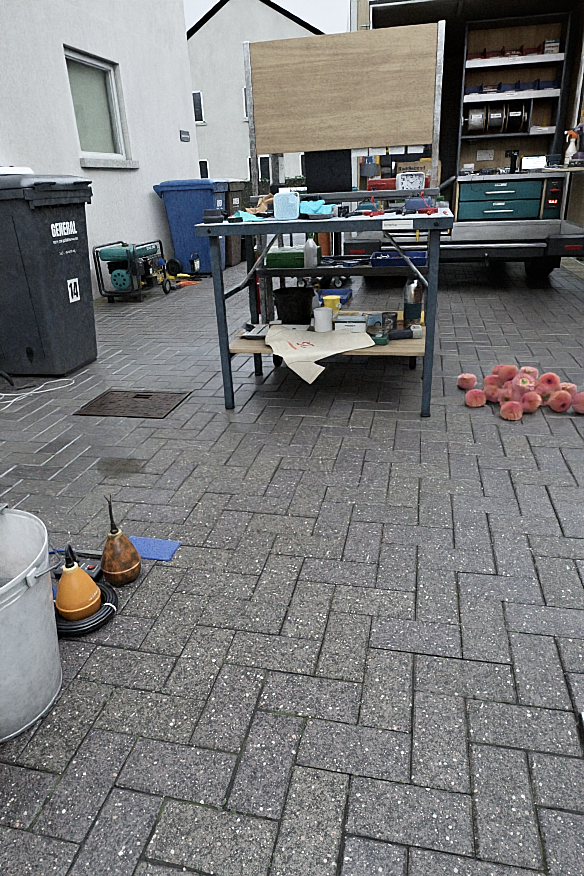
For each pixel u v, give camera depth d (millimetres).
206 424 2445
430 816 893
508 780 940
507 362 3039
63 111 4830
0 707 1008
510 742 1006
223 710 1097
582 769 950
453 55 6385
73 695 1146
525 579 1409
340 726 1053
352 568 1485
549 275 5557
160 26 6457
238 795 942
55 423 2540
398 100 2490
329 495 1836
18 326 3043
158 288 5924
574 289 4836
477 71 4754
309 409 2539
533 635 1238
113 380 3083
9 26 4146
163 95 6625
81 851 869
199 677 1175
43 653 1059
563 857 827
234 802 931
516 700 1088
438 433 2239
